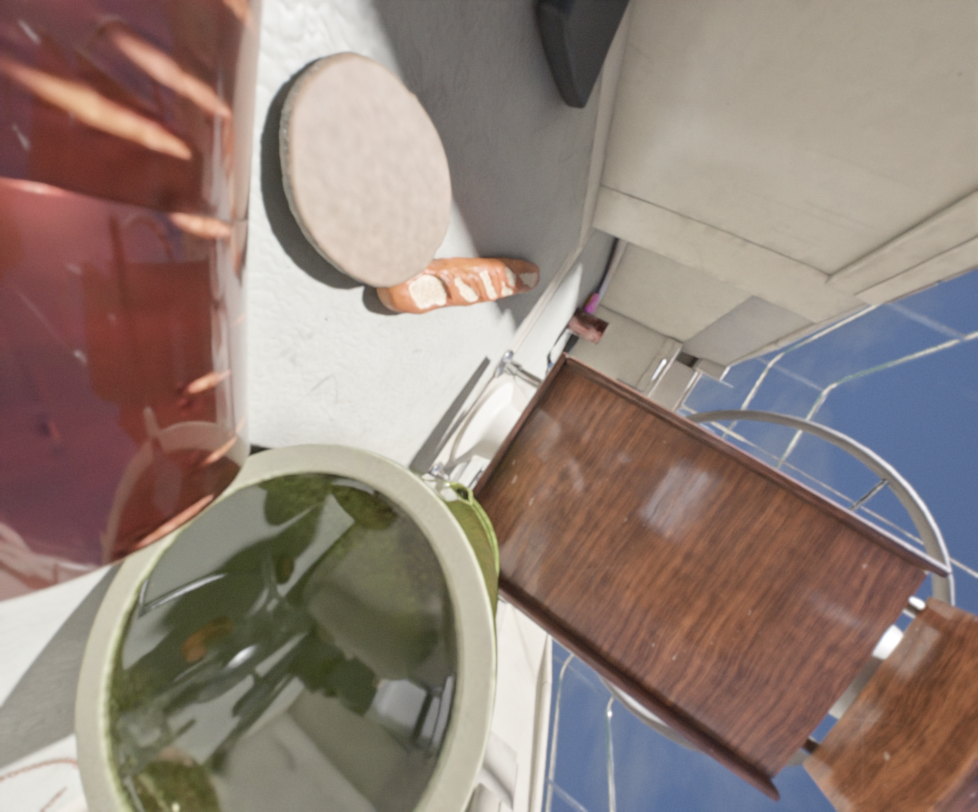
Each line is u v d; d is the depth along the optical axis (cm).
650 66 25.3
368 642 11.0
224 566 12.2
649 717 61.2
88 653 10.6
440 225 15.8
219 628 11.2
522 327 47.9
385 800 9.1
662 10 21.5
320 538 12.6
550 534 38.1
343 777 9.4
